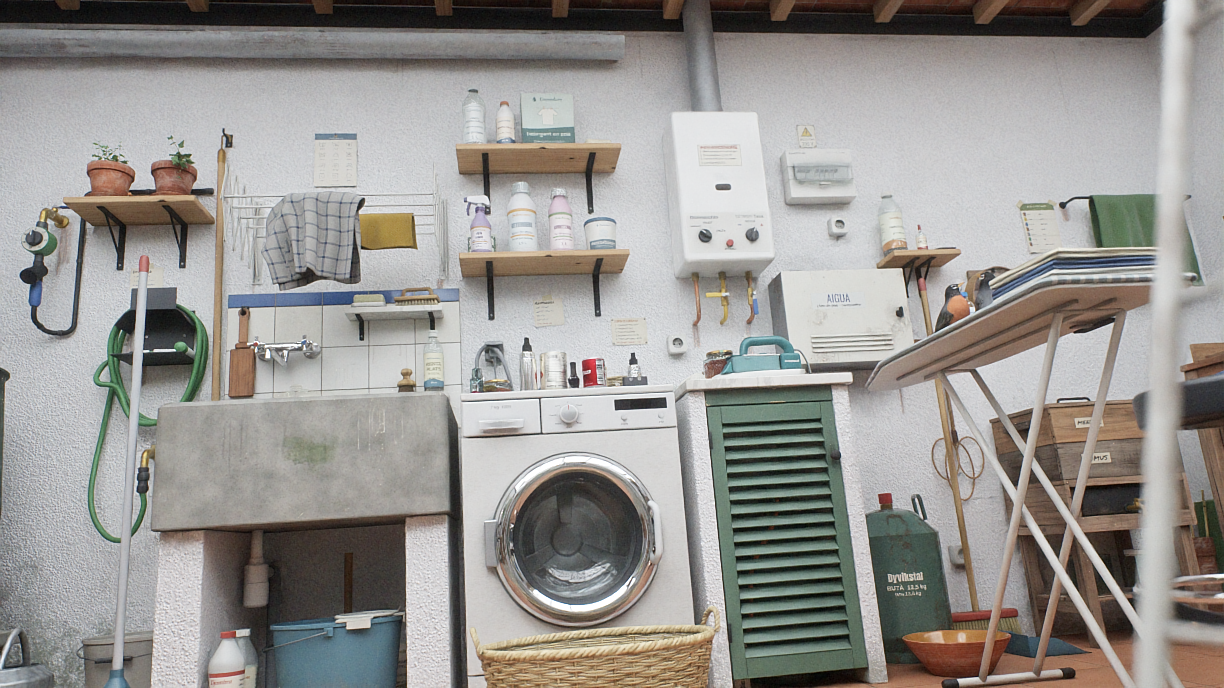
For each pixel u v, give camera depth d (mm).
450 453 2311
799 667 2218
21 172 2840
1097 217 3267
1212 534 2891
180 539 2120
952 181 3282
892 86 3357
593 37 3084
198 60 3017
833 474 2359
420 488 2175
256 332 2795
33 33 2822
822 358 2866
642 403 2313
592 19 3251
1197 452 3128
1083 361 3160
